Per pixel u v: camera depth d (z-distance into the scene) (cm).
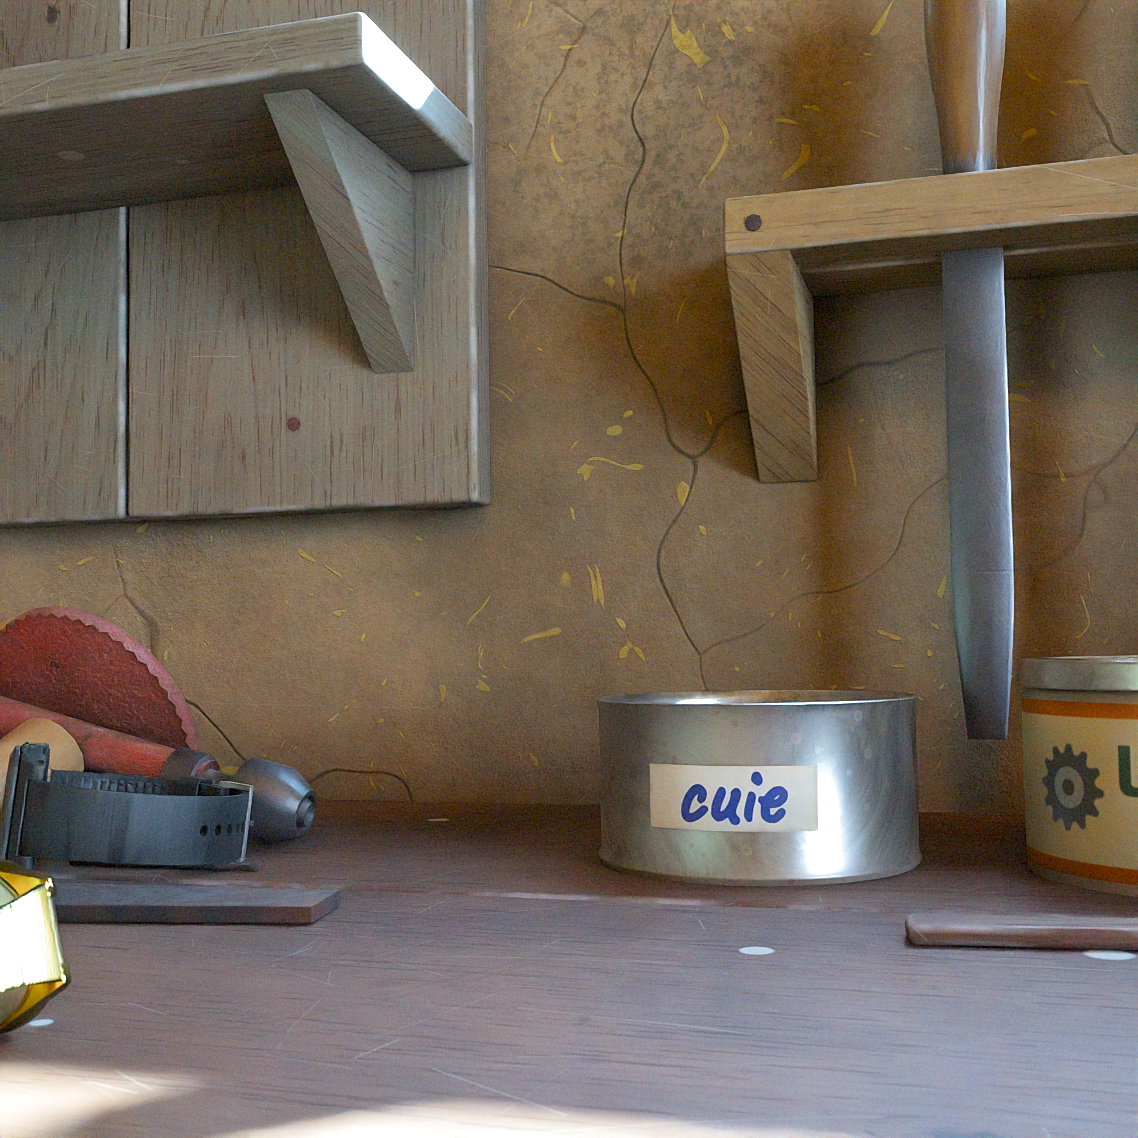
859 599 56.9
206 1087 21.1
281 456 62.6
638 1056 22.4
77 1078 21.7
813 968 28.2
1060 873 37.6
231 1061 22.5
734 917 33.5
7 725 49.4
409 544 62.8
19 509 66.5
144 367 64.9
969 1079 21.0
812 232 50.3
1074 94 55.5
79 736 48.7
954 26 50.9
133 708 49.2
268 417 62.9
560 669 60.5
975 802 55.2
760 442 56.8
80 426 65.8
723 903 35.7
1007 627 50.4
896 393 56.9
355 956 29.9
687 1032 23.7
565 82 61.7
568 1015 24.9
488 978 27.8
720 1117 19.5
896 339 57.0
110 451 65.2
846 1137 18.6
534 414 61.4
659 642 59.2
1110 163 47.5
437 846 46.0
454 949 30.4
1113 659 36.7
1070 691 37.3
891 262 53.1
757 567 58.2
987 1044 22.8
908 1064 21.8
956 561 51.0
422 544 62.6
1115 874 35.8
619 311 60.5
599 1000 25.9
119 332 65.4
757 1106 19.9
